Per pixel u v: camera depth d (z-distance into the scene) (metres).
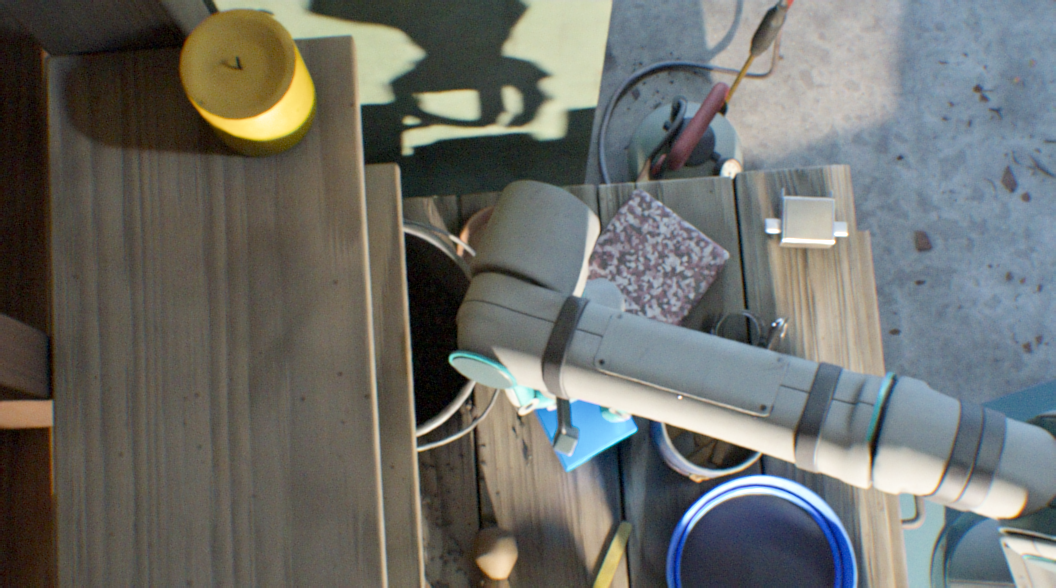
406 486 1.143
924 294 2.383
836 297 1.512
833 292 1.512
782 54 2.448
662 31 2.455
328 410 0.852
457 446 1.488
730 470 1.347
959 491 0.977
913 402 0.977
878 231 2.400
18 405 0.879
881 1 2.463
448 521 1.473
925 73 2.443
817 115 2.431
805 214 1.495
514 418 1.491
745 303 1.526
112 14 0.834
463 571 1.468
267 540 0.840
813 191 1.529
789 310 1.509
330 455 0.848
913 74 2.442
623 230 1.491
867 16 2.459
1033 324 2.375
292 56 0.809
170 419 0.851
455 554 1.470
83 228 0.869
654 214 1.493
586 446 1.412
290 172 0.875
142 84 0.883
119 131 0.879
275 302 0.862
